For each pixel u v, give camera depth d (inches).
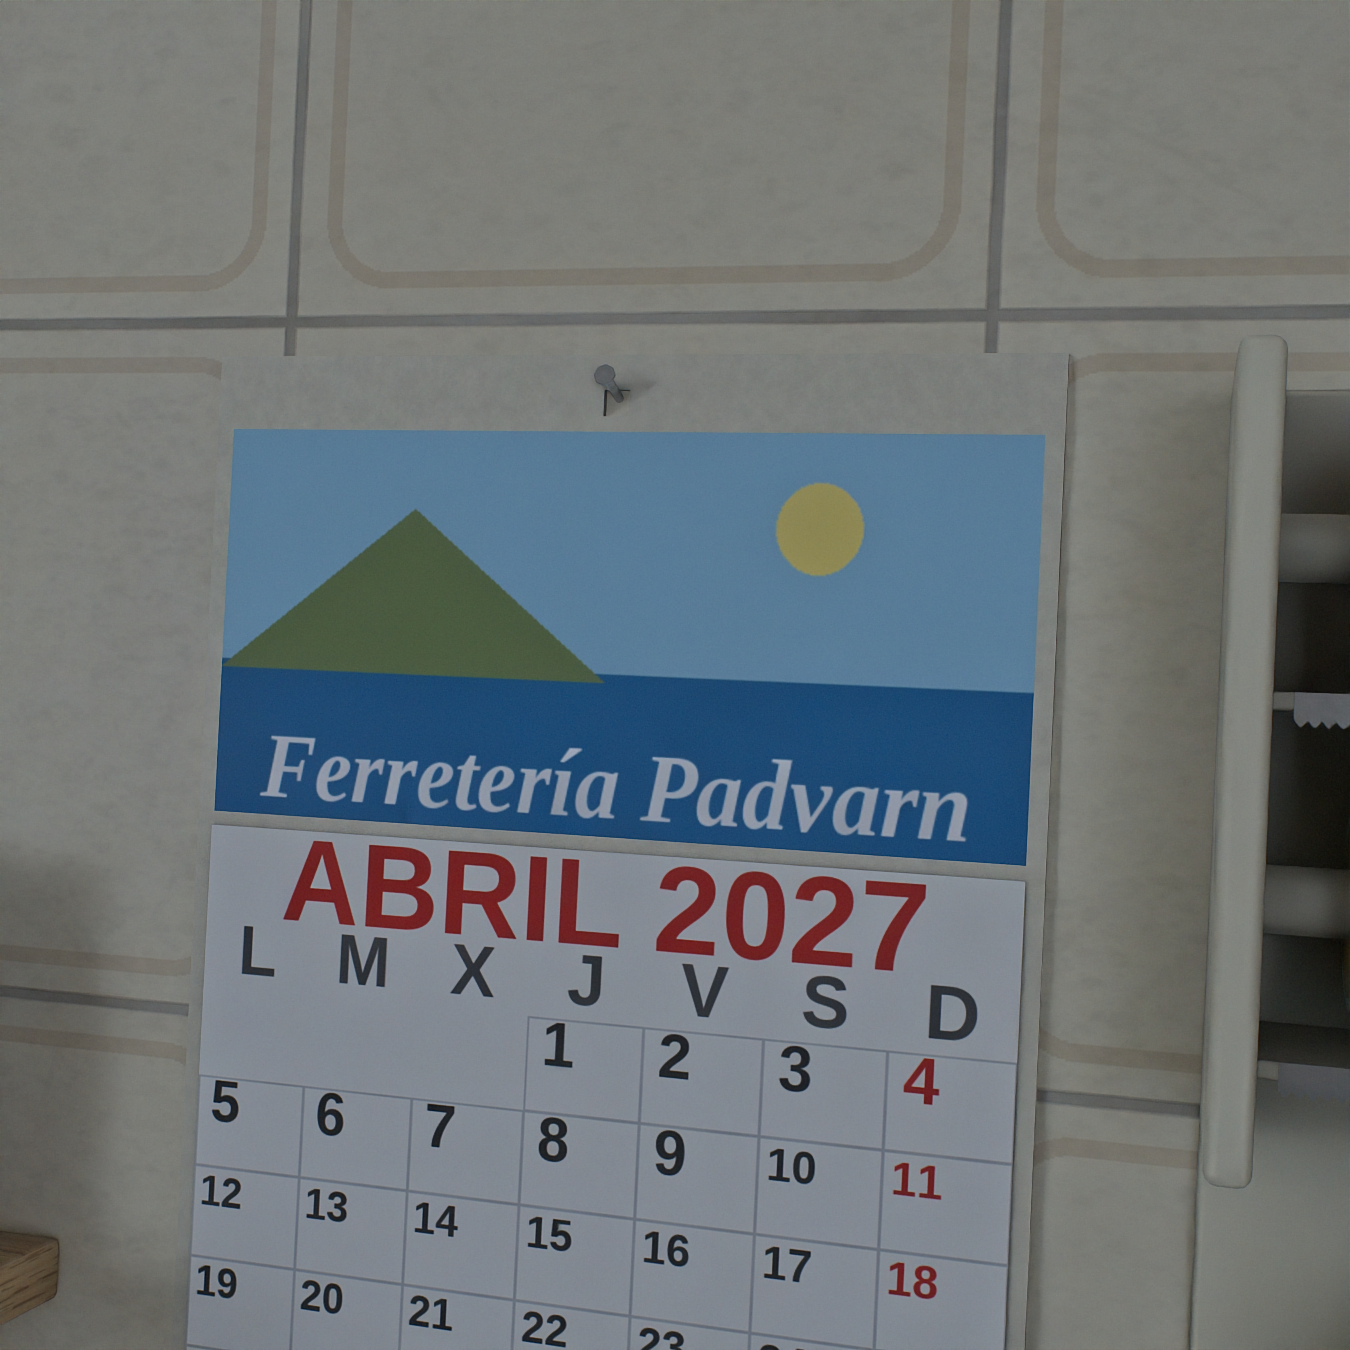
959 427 19.04
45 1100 21.86
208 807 21.19
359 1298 20.49
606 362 20.07
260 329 21.30
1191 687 18.51
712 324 19.88
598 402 20.08
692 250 19.96
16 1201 21.94
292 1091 20.77
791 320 19.65
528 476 20.27
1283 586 18.07
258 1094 20.88
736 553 19.63
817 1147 19.18
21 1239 21.56
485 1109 20.16
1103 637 18.74
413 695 20.56
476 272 20.61
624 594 19.94
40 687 21.98
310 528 20.94
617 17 20.23
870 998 19.08
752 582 19.57
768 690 19.49
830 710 19.31
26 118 22.17
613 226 20.20
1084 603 18.80
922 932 18.96
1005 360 18.94
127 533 21.71
